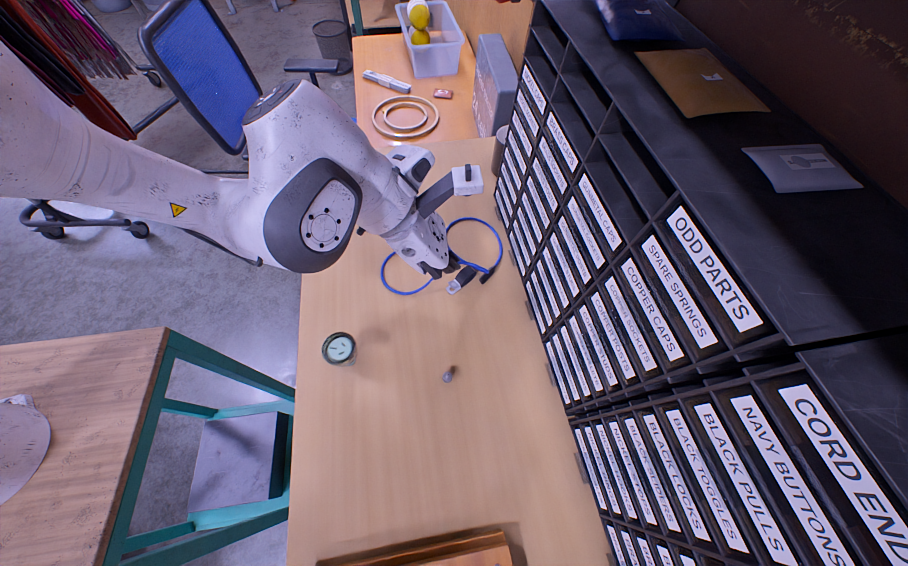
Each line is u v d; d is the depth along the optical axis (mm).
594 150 348
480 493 455
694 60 298
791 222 228
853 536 169
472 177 388
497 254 657
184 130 2216
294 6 3170
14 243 1733
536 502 450
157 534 900
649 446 320
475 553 392
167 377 572
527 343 565
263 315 1547
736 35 334
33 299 1571
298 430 491
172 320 1528
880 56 240
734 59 339
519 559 420
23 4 1433
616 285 336
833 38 263
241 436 1065
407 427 495
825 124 275
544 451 482
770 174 241
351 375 533
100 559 426
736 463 229
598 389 400
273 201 275
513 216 620
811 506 186
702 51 318
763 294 199
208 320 1531
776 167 242
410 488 456
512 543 428
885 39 236
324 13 3106
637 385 324
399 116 1104
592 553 424
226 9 3117
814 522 186
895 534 153
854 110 257
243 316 1543
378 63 1269
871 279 206
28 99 182
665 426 295
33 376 532
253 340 1485
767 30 307
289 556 418
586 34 360
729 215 231
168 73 986
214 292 1605
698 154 263
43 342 561
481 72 936
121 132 1785
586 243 381
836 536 176
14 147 179
